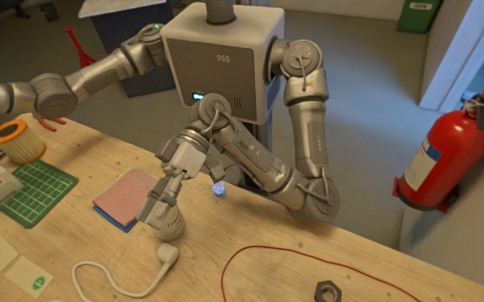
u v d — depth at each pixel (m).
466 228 0.815
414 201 0.985
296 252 0.608
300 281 0.570
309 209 0.577
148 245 0.659
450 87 1.931
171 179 0.460
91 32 3.780
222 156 2.007
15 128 0.881
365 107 2.194
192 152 0.478
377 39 2.865
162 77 2.539
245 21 0.692
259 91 0.719
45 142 0.954
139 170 0.808
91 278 0.621
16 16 4.556
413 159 0.941
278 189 0.573
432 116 2.052
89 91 0.779
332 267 0.582
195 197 0.736
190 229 0.675
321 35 3.047
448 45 1.807
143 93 2.621
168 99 2.549
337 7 3.286
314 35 3.063
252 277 0.585
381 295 0.538
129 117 2.430
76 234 0.700
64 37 3.764
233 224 0.672
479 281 0.671
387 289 0.544
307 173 0.624
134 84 2.536
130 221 0.690
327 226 0.643
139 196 0.732
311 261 0.595
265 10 0.724
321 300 0.522
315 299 0.537
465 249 0.782
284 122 2.178
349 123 2.094
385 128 2.021
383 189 1.687
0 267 0.660
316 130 0.635
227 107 0.528
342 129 2.060
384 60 2.599
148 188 0.748
